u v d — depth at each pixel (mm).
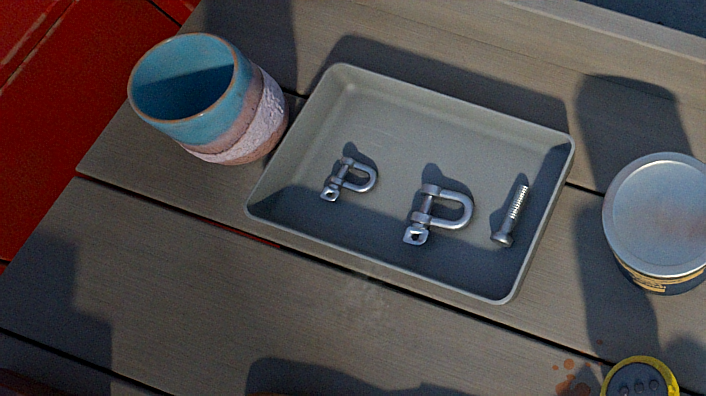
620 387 428
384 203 569
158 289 540
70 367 516
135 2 737
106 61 725
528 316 538
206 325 530
